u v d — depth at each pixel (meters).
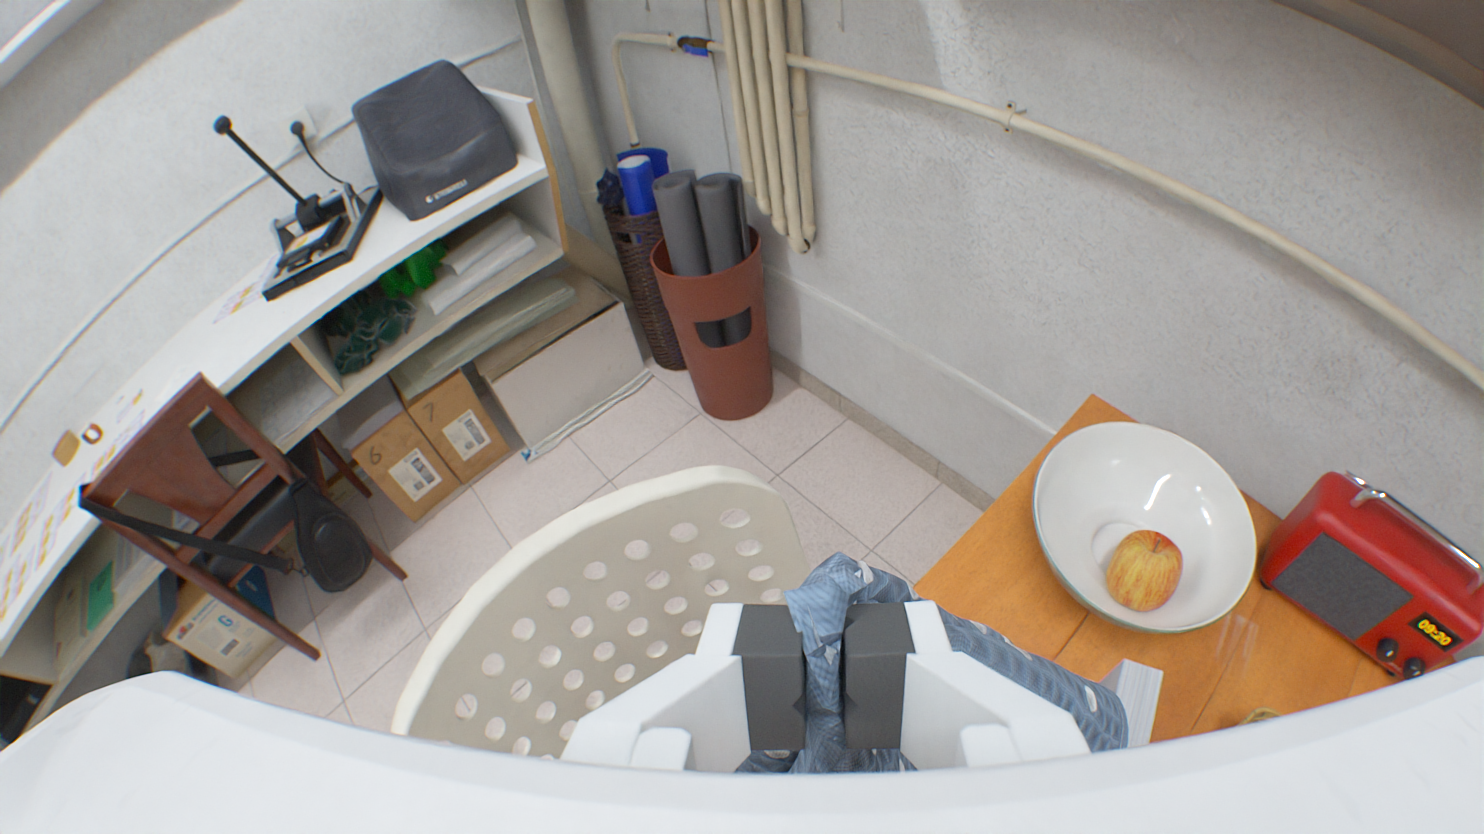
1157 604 0.536
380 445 1.378
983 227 1.000
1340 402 0.680
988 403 1.288
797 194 1.195
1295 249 0.577
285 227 1.020
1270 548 0.573
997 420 1.300
